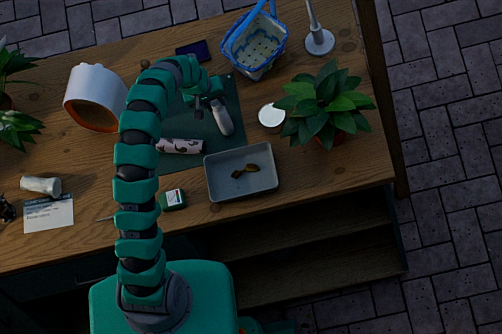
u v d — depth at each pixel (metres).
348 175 3.477
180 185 3.562
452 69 4.591
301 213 3.892
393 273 4.185
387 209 3.844
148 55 3.768
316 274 4.234
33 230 3.587
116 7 4.989
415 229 4.354
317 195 3.470
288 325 4.169
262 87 3.647
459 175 4.409
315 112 3.342
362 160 3.488
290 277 4.247
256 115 3.612
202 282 3.226
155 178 2.980
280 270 4.265
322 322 4.275
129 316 3.152
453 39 4.643
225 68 3.698
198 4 4.922
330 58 3.646
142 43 3.790
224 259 3.875
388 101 3.749
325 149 3.524
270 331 4.158
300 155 3.531
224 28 3.758
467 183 4.391
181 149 3.567
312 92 3.387
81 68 3.518
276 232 3.880
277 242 3.865
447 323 4.193
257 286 4.256
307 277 4.236
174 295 3.104
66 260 3.557
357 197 3.879
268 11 3.754
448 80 4.575
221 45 3.588
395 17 4.730
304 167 3.512
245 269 4.290
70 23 4.997
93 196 3.599
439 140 4.481
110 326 3.222
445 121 4.508
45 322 4.019
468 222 4.330
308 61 3.655
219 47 3.733
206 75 3.333
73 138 3.694
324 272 4.232
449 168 4.427
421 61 4.630
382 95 3.709
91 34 4.956
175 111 3.664
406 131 4.520
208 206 3.517
